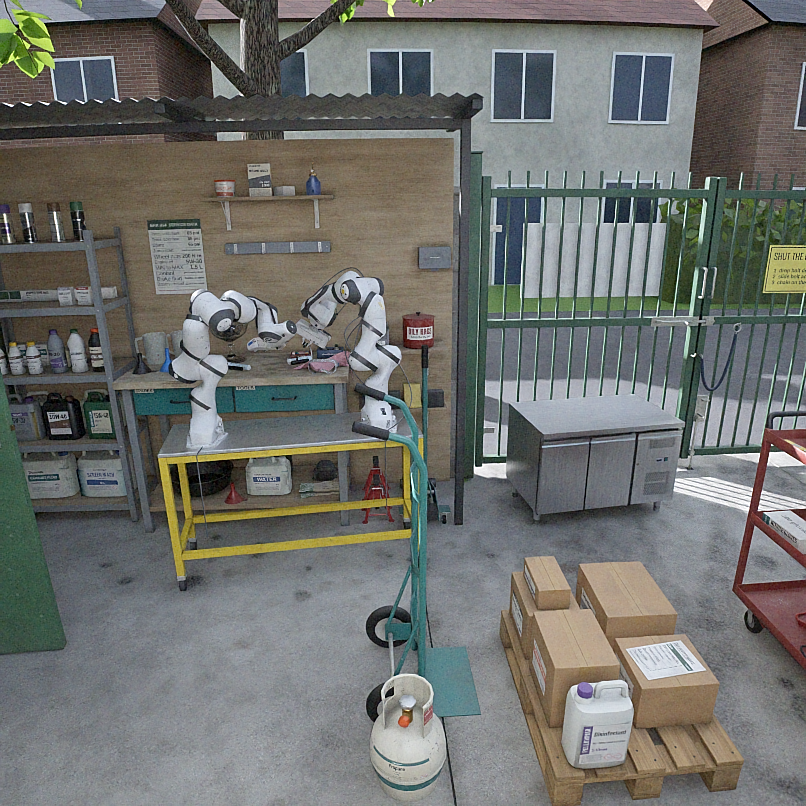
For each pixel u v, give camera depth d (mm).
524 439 3432
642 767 1772
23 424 3346
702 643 2465
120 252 3357
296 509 3207
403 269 3519
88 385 3628
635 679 1905
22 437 3370
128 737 2050
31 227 3055
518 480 3575
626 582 2306
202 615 2689
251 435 2830
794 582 2562
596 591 2257
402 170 3342
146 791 1852
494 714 2144
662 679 1890
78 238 3077
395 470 3928
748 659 2366
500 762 1952
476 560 3090
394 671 2216
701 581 2875
